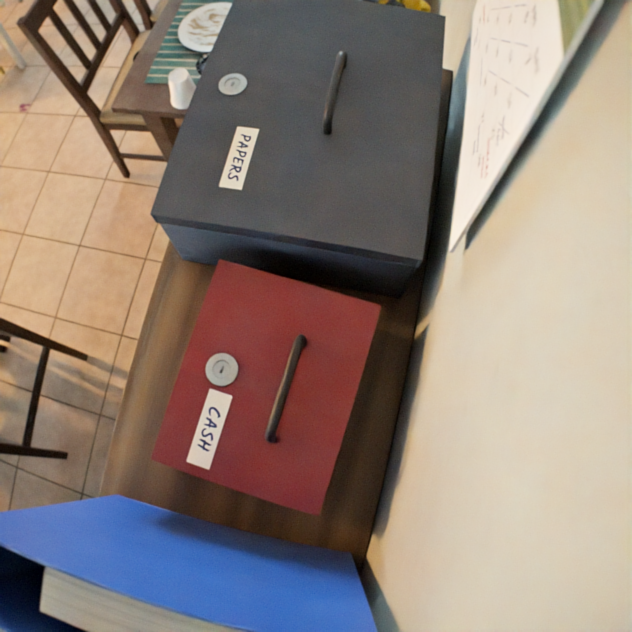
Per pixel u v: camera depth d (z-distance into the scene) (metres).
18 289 1.912
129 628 0.242
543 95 0.200
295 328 0.484
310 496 0.446
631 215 0.131
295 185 0.479
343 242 0.464
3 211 2.004
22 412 1.788
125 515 0.433
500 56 0.301
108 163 2.044
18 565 0.324
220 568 0.342
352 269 0.519
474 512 0.219
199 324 0.486
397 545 0.372
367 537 0.518
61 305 1.892
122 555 0.305
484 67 0.357
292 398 0.468
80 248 1.949
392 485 0.476
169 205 0.476
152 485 0.533
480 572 0.187
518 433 0.193
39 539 0.275
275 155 0.488
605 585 0.099
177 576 0.295
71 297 1.899
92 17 2.293
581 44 0.182
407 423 0.482
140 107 1.237
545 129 0.226
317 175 0.482
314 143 0.491
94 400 1.800
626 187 0.136
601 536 0.110
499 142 0.276
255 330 0.484
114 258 1.935
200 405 0.467
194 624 0.243
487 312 0.284
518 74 0.248
